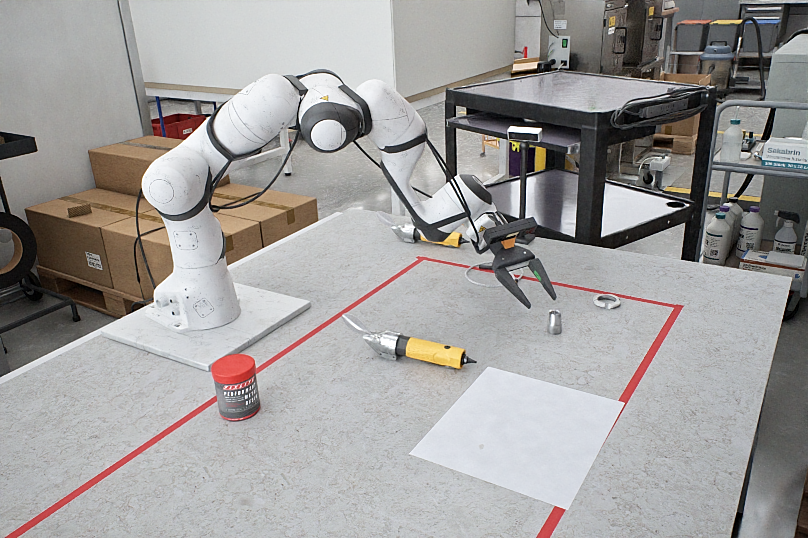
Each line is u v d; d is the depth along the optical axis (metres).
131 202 3.428
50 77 3.454
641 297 1.642
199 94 3.882
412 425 1.216
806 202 3.210
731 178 4.918
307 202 3.332
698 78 5.713
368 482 1.086
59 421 1.271
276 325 1.563
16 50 3.301
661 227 2.264
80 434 1.232
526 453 1.134
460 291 1.709
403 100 1.438
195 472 1.124
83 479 1.121
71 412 1.295
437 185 5.047
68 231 3.252
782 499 2.025
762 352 1.397
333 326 1.566
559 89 2.330
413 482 1.082
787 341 2.838
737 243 3.132
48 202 3.471
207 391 1.341
